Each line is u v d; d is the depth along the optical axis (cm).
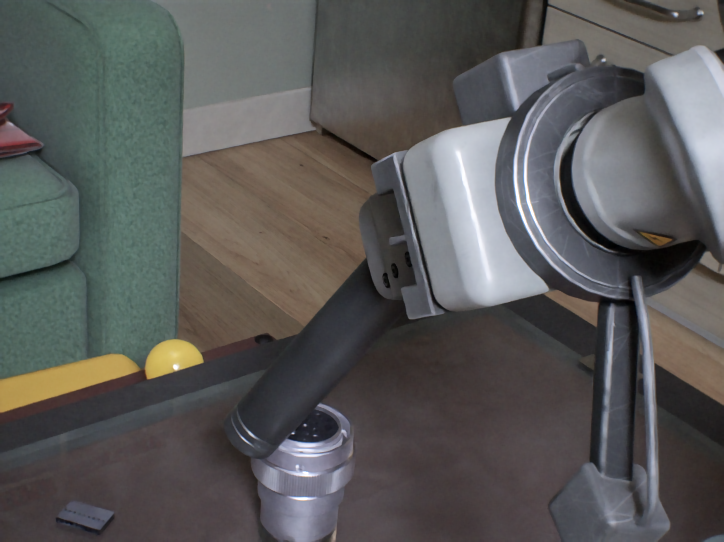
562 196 40.8
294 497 62.3
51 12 152.8
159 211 158.3
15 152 151.8
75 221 151.8
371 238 49.8
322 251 231.9
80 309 160.1
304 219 242.3
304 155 267.2
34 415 73.5
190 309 211.4
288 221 241.0
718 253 33.8
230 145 267.2
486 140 40.2
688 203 34.4
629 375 40.5
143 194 155.9
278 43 265.3
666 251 40.5
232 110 263.9
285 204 247.1
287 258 228.7
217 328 207.0
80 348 162.5
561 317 87.4
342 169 262.8
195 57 255.1
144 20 148.8
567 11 214.8
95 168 153.2
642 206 36.1
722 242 33.0
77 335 161.4
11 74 161.7
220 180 254.0
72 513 65.2
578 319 87.3
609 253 41.2
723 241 33.0
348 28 254.6
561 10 216.4
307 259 229.0
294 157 266.0
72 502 66.0
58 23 151.1
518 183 39.0
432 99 239.8
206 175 255.5
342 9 254.7
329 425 63.0
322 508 62.8
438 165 40.1
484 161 40.0
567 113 39.8
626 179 36.3
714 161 32.0
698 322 216.5
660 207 35.5
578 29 213.7
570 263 39.3
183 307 211.8
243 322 209.2
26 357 158.3
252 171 258.7
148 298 162.8
